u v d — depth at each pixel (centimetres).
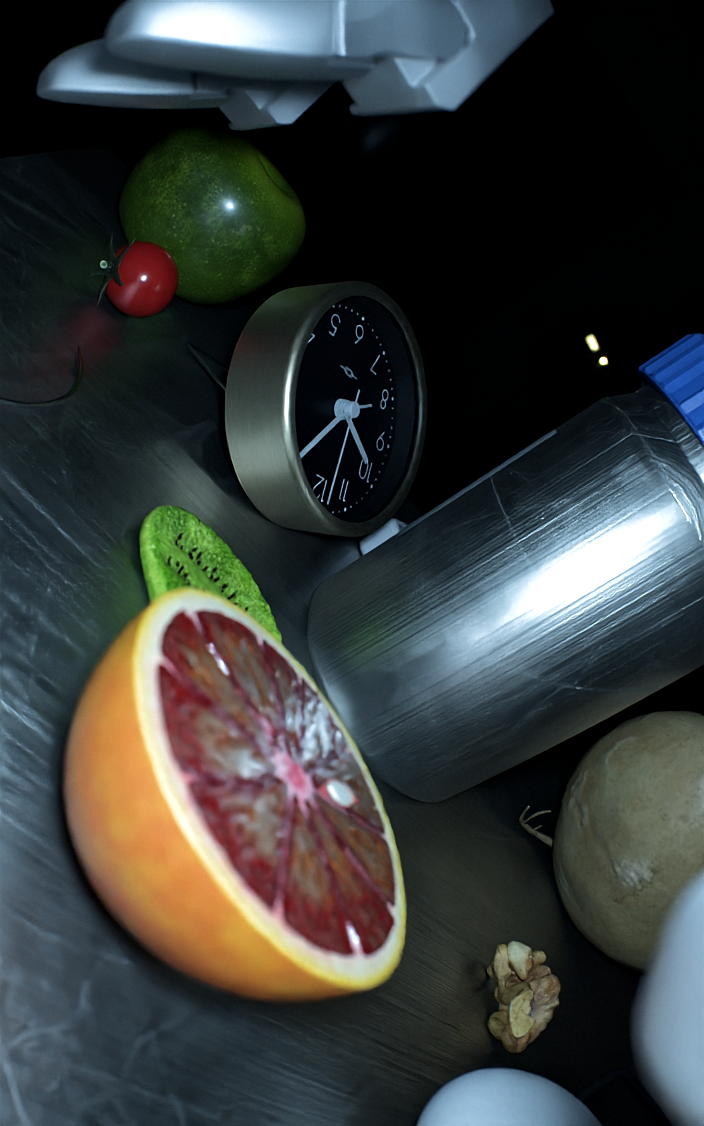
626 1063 25.2
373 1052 14.6
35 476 16.1
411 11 9.9
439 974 18.6
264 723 12.0
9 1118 7.7
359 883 11.6
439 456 548.4
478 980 20.0
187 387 25.8
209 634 12.1
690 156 439.4
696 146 435.3
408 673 20.5
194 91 13.8
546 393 539.1
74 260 23.4
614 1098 22.6
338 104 432.7
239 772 10.3
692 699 351.2
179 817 8.4
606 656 19.0
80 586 15.6
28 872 10.6
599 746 28.1
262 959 8.6
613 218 460.0
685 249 475.1
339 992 9.4
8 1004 8.9
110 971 10.7
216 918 8.4
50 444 17.3
